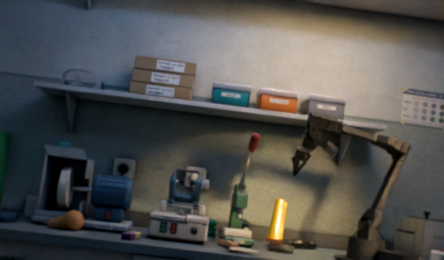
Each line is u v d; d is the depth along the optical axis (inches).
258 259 66.26
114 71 91.41
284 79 92.92
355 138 92.75
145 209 89.78
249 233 77.49
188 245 70.20
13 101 90.05
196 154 91.01
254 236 89.78
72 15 91.81
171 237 72.28
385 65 94.13
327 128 75.20
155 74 84.06
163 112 91.29
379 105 93.47
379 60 94.14
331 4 93.80
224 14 93.29
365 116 93.17
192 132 91.28
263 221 90.70
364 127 84.67
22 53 90.80
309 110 85.28
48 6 91.71
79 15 91.88
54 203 82.28
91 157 90.00
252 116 87.29
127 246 65.51
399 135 93.22
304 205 91.30
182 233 72.28
